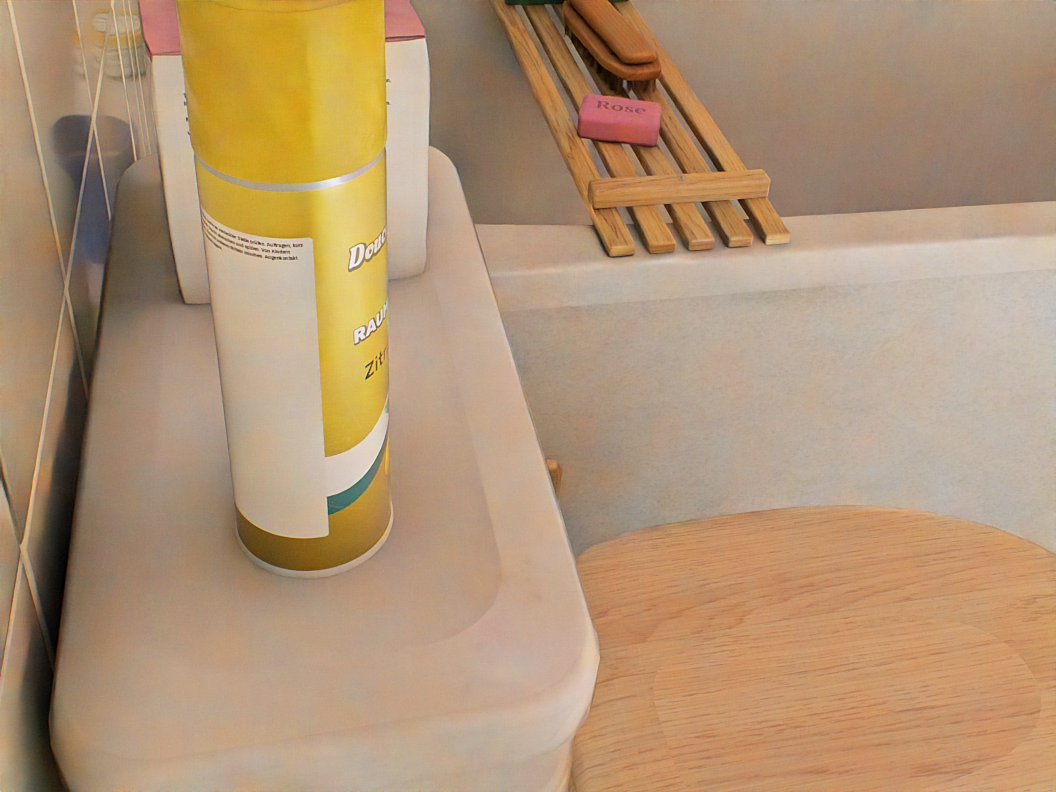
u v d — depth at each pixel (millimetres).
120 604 418
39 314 472
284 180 340
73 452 523
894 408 1271
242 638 410
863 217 1158
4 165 430
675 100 1300
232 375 389
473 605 431
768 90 1736
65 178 552
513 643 421
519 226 1088
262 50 317
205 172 349
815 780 768
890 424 1284
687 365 1159
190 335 535
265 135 331
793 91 1748
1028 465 1386
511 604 434
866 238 1127
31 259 464
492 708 403
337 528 425
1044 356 1283
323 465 405
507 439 504
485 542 455
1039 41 1807
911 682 836
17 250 441
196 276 544
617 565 900
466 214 641
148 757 375
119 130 759
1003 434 1342
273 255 354
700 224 1096
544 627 428
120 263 576
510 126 1653
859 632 867
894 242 1126
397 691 402
